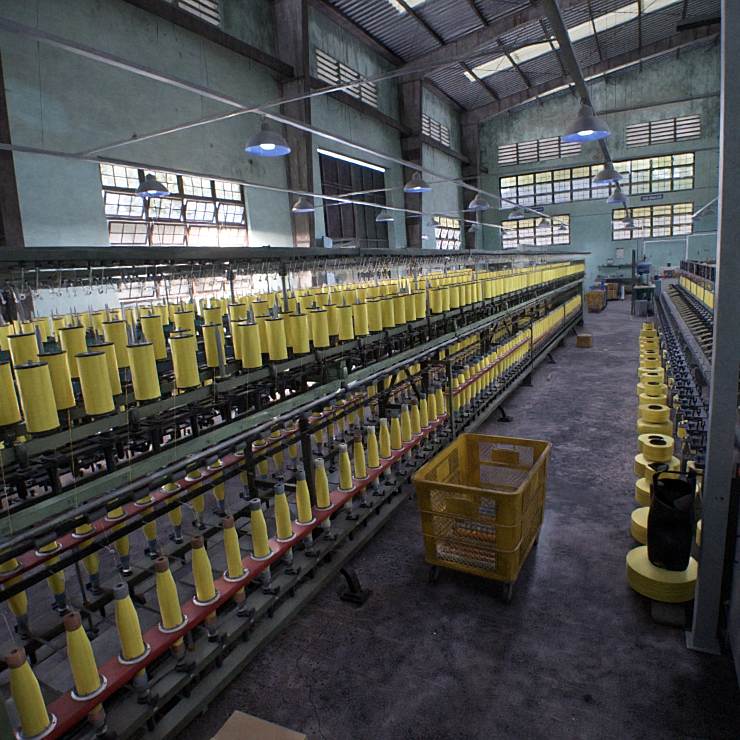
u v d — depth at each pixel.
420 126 16.384
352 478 3.058
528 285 6.912
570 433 5.331
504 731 1.961
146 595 3.034
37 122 6.665
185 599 2.283
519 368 6.719
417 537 3.498
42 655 2.158
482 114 21.571
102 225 7.586
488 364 5.437
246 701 2.201
